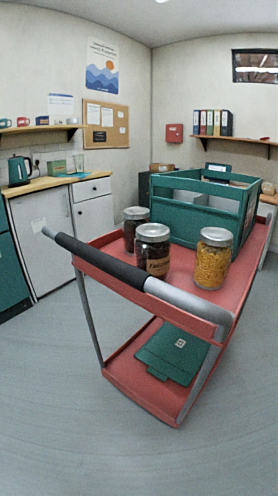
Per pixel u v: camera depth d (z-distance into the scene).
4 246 1.097
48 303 1.447
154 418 0.723
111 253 0.583
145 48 2.011
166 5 1.064
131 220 0.569
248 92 1.688
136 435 0.640
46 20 0.965
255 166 2.003
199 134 2.077
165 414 0.582
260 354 1.007
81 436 0.610
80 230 1.589
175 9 1.123
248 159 2.025
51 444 0.539
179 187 0.555
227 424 0.652
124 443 0.600
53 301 1.473
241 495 0.288
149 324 1.066
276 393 0.744
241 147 2.022
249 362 0.970
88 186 1.528
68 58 1.363
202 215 0.546
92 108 1.811
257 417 0.648
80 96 1.663
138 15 1.260
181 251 0.594
